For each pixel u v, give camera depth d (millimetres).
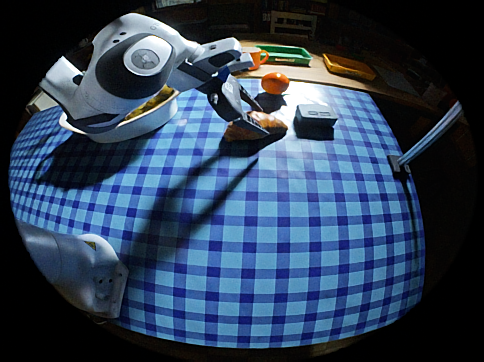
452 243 916
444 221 1030
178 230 339
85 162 416
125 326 222
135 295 267
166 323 240
